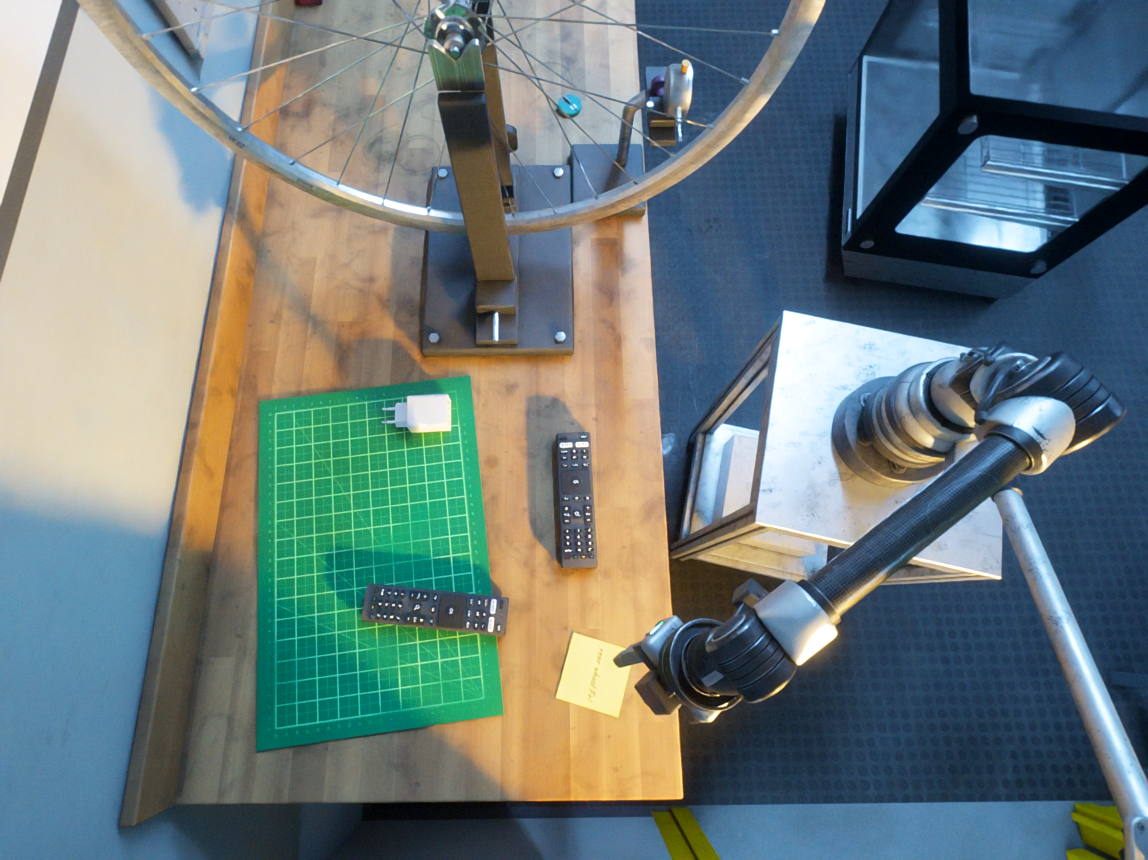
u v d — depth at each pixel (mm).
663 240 1944
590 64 1004
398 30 1025
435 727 717
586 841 1268
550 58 1008
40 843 538
